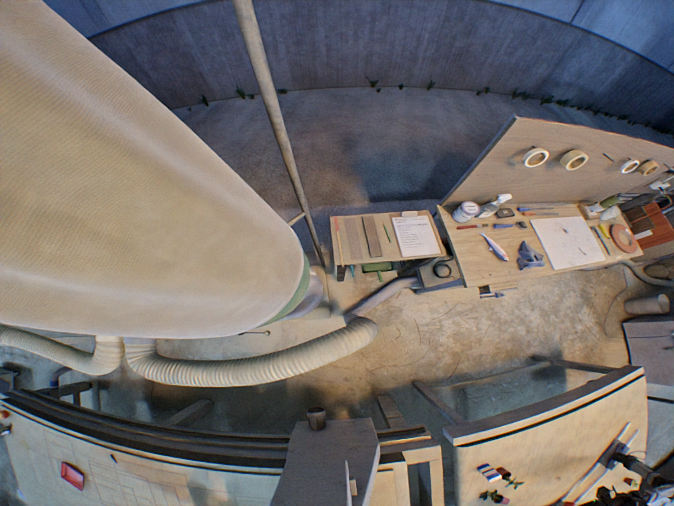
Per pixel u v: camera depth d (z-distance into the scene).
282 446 0.772
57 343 0.597
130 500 0.420
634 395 0.588
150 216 0.177
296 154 2.600
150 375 0.508
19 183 0.085
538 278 1.802
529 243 1.092
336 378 1.506
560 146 0.683
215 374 0.530
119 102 0.148
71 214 0.121
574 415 0.612
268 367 0.540
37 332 1.590
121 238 0.161
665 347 0.973
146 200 0.165
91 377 1.427
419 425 0.910
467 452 0.602
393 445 0.752
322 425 0.846
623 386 0.637
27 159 0.081
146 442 0.685
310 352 0.564
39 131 0.076
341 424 0.882
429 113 3.019
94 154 0.112
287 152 0.476
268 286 0.413
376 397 1.426
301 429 0.844
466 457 0.591
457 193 1.066
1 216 0.078
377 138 2.714
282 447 0.765
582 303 1.651
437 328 1.657
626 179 0.912
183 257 0.228
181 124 0.247
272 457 0.694
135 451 0.597
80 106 0.095
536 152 0.662
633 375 0.657
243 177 2.451
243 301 0.369
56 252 0.112
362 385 1.475
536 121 0.567
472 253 1.078
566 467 0.471
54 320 0.145
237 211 0.293
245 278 0.340
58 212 0.112
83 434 0.600
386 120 2.915
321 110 3.076
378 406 1.352
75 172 0.109
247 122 2.998
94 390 1.367
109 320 0.198
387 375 1.504
